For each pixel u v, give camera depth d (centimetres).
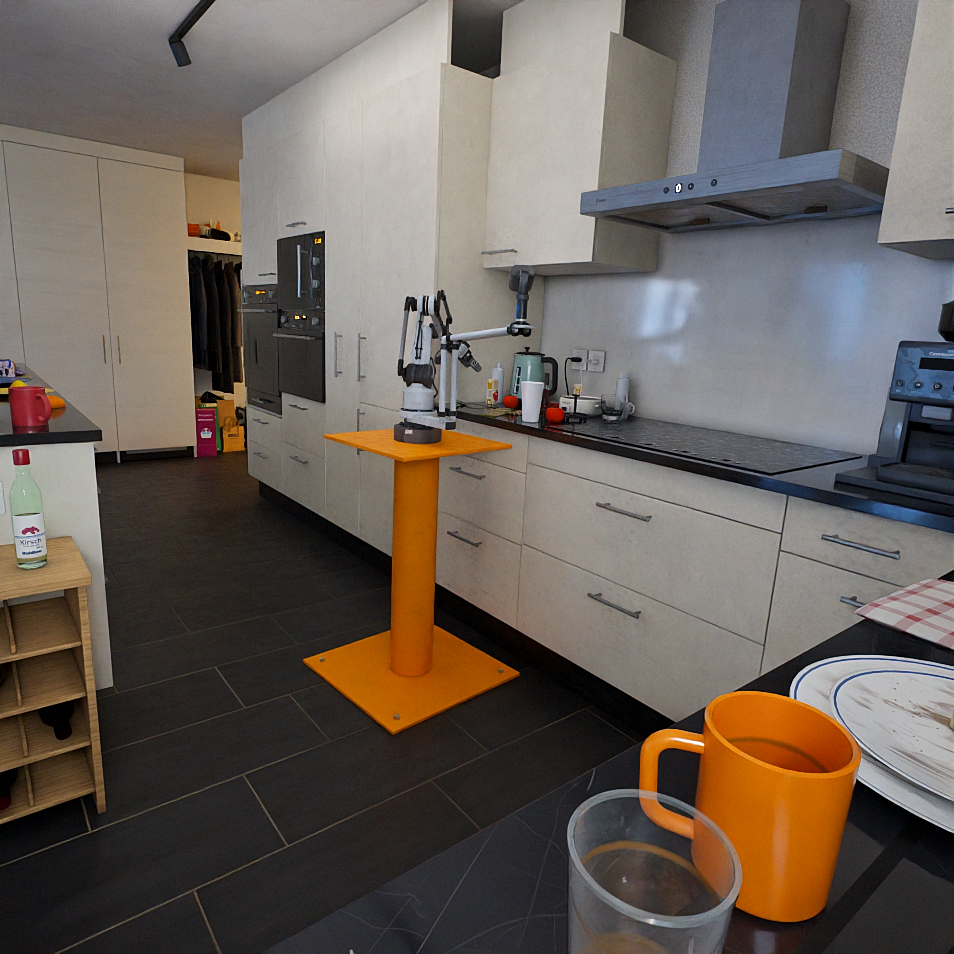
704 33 220.4
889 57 179.0
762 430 217.4
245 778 175.0
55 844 150.4
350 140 294.9
